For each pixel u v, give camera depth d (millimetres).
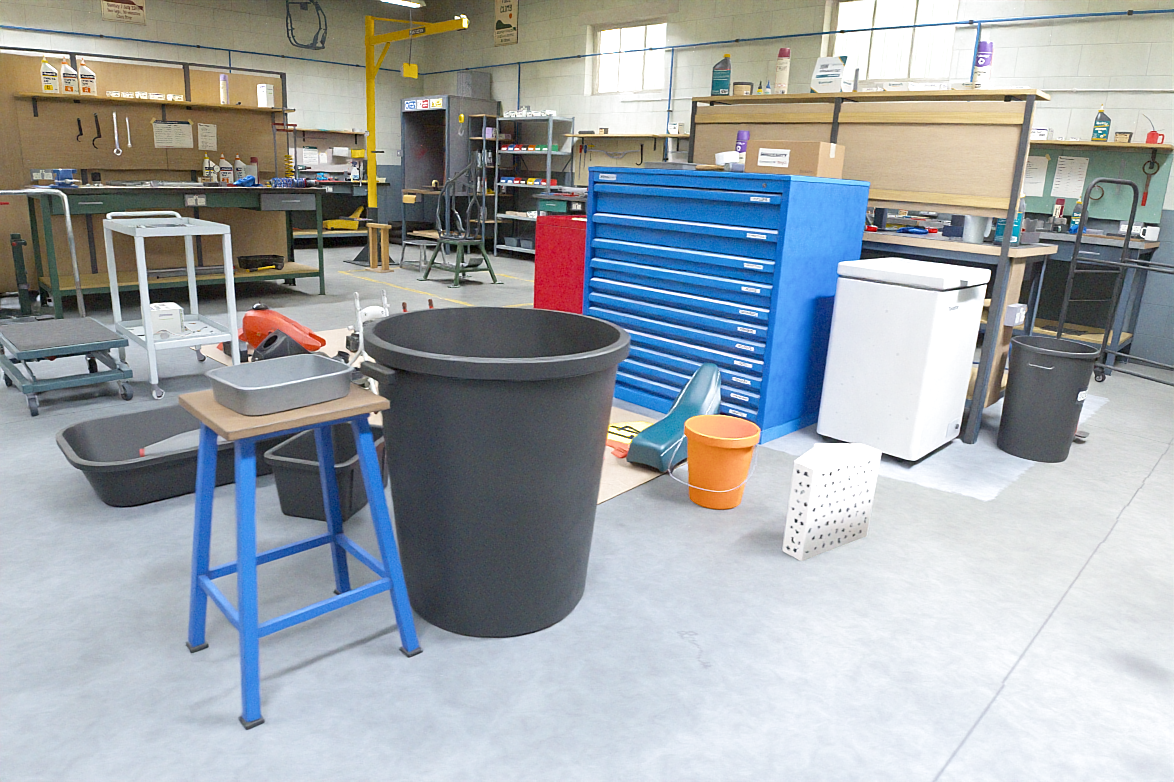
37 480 2523
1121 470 3130
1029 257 3380
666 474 2877
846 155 3582
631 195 3576
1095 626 1952
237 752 1402
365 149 10507
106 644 1689
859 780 1411
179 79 5811
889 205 3475
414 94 10943
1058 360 3049
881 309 3003
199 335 3544
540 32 9103
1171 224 5004
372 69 8031
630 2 8049
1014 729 1557
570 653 1769
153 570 2015
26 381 3129
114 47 8147
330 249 9860
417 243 8075
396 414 1681
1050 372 3076
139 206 5276
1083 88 5241
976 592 2111
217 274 5857
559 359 1570
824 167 3257
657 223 3457
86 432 2572
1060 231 5199
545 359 1558
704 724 1552
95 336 3353
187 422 2818
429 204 11399
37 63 5119
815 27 6623
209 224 3687
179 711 1497
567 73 8897
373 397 1581
